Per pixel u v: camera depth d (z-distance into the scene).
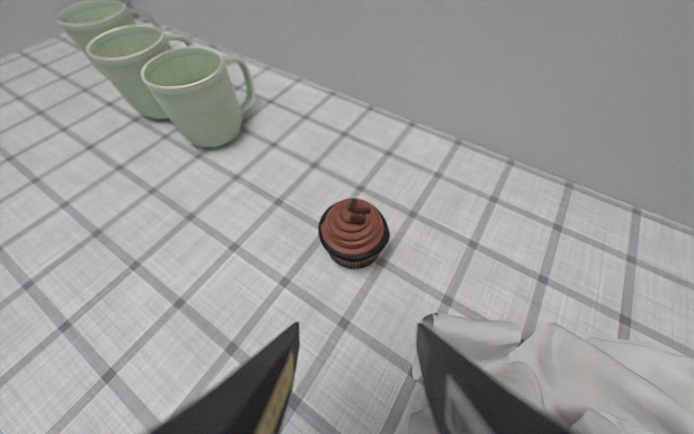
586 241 0.283
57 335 0.238
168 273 0.269
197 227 0.297
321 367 0.223
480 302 0.250
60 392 0.215
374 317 0.244
